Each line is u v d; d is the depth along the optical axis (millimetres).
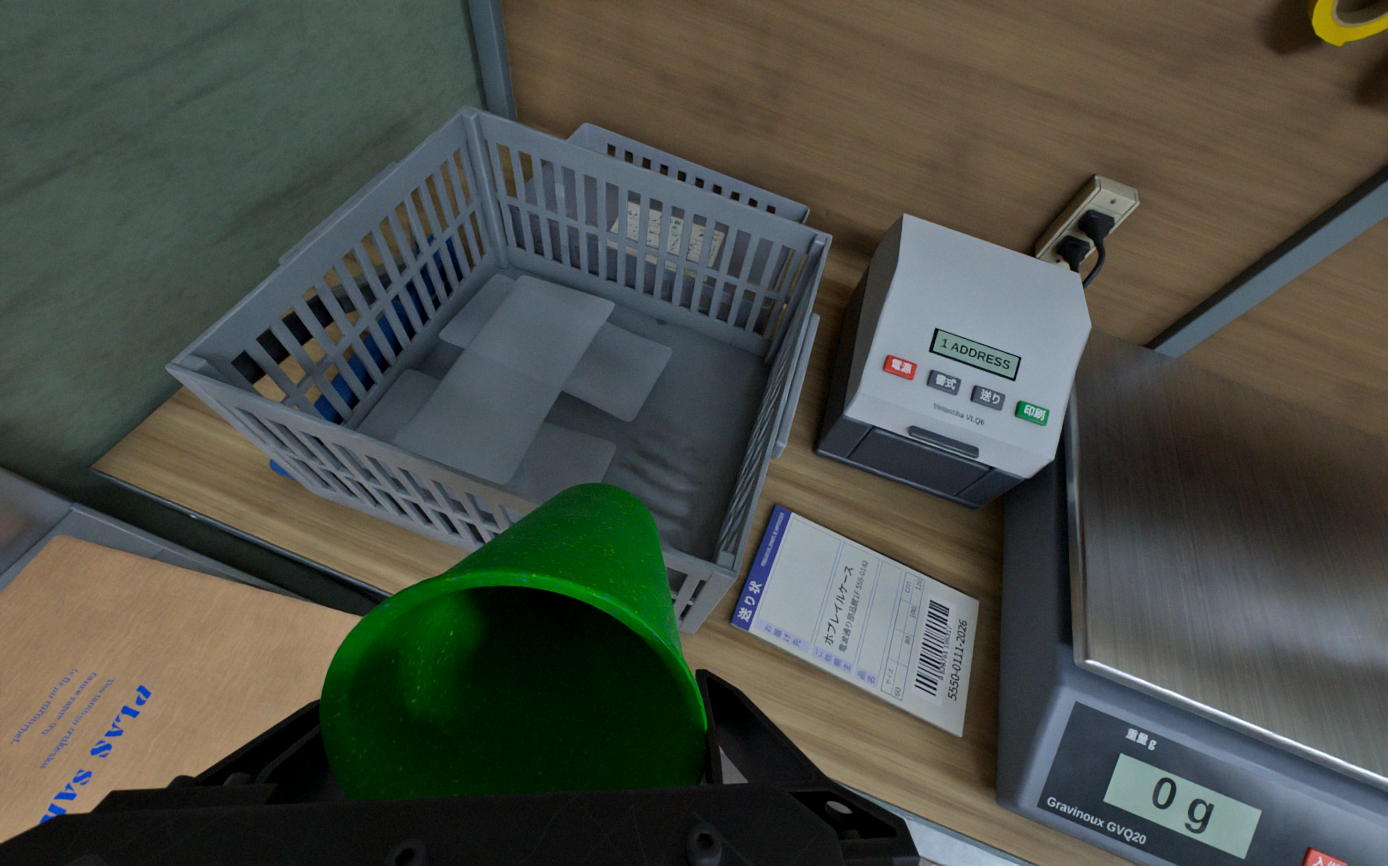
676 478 460
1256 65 418
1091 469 404
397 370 445
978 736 399
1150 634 342
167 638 341
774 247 435
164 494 387
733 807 72
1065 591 384
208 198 409
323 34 446
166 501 385
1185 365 487
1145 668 330
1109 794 344
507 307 523
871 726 390
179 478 395
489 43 595
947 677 411
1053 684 353
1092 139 492
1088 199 509
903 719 396
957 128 522
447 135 406
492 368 485
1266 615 365
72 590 345
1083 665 331
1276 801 342
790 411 323
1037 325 418
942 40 471
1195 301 576
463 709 146
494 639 167
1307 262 497
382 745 121
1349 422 627
